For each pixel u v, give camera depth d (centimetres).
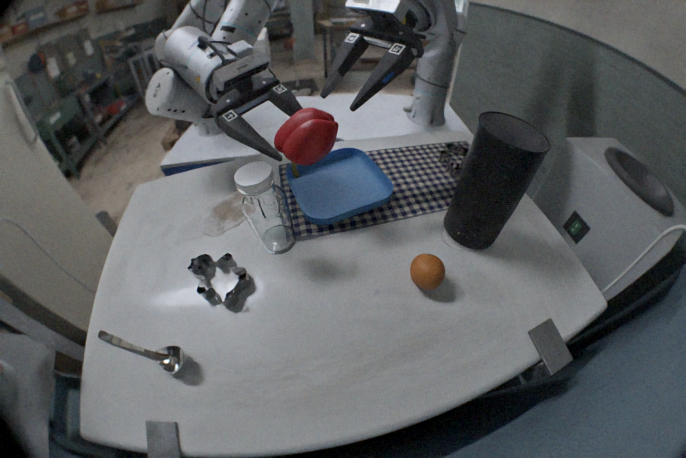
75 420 30.6
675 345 13.4
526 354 27.4
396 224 43.0
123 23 293.9
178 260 36.7
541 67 77.8
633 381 15.6
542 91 81.9
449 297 34.0
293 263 37.5
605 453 8.6
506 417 35.4
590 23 48.8
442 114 88.8
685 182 34.2
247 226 42.1
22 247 43.1
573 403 23.0
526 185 28.6
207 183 49.9
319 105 99.8
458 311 32.5
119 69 252.7
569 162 45.5
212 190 48.3
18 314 14.4
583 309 30.9
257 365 27.1
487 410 48.7
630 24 35.2
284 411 23.6
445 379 26.3
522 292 33.9
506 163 26.5
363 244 40.1
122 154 219.9
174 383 23.8
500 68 100.1
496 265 37.4
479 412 50.6
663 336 18.2
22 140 42.9
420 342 29.7
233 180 50.4
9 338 16.4
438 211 45.1
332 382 26.3
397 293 34.5
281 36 648.7
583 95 64.0
